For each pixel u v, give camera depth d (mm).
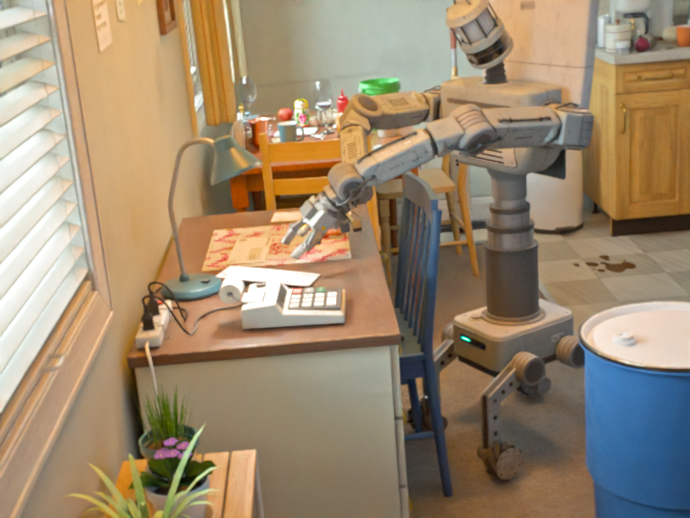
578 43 2875
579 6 2855
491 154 2983
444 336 3342
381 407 2299
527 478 3079
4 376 1503
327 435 2313
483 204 5735
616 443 2189
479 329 3143
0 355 1471
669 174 5123
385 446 2328
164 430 2005
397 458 2353
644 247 5070
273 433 2306
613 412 2176
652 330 2284
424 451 3285
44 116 1828
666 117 5037
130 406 2308
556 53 2949
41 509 1566
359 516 2377
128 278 2414
